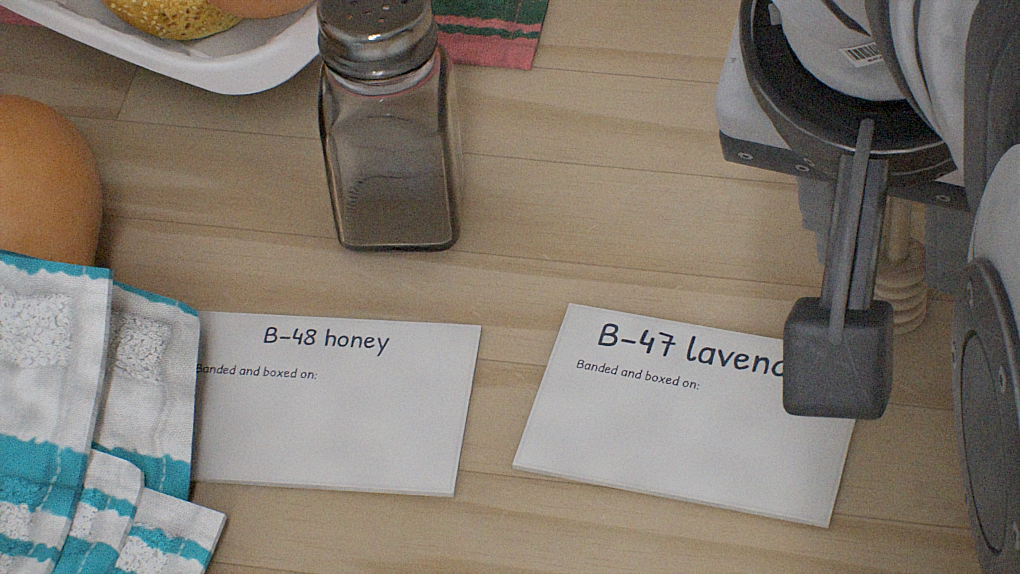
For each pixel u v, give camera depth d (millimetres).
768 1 632
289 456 786
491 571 756
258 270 839
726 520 763
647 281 826
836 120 620
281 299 830
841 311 596
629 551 758
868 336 602
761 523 761
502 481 777
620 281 826
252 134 880
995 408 280
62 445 757
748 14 626
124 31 912
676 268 828
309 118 883
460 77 891
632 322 812
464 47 897
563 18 908
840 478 768
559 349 807
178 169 871
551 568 756
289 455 786
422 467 780
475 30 902
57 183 799
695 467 774
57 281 765
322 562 762
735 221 840
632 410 789
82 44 914
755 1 663
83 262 802
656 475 773
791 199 845
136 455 770
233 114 887
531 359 808
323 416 795
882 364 604
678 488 769
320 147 874
